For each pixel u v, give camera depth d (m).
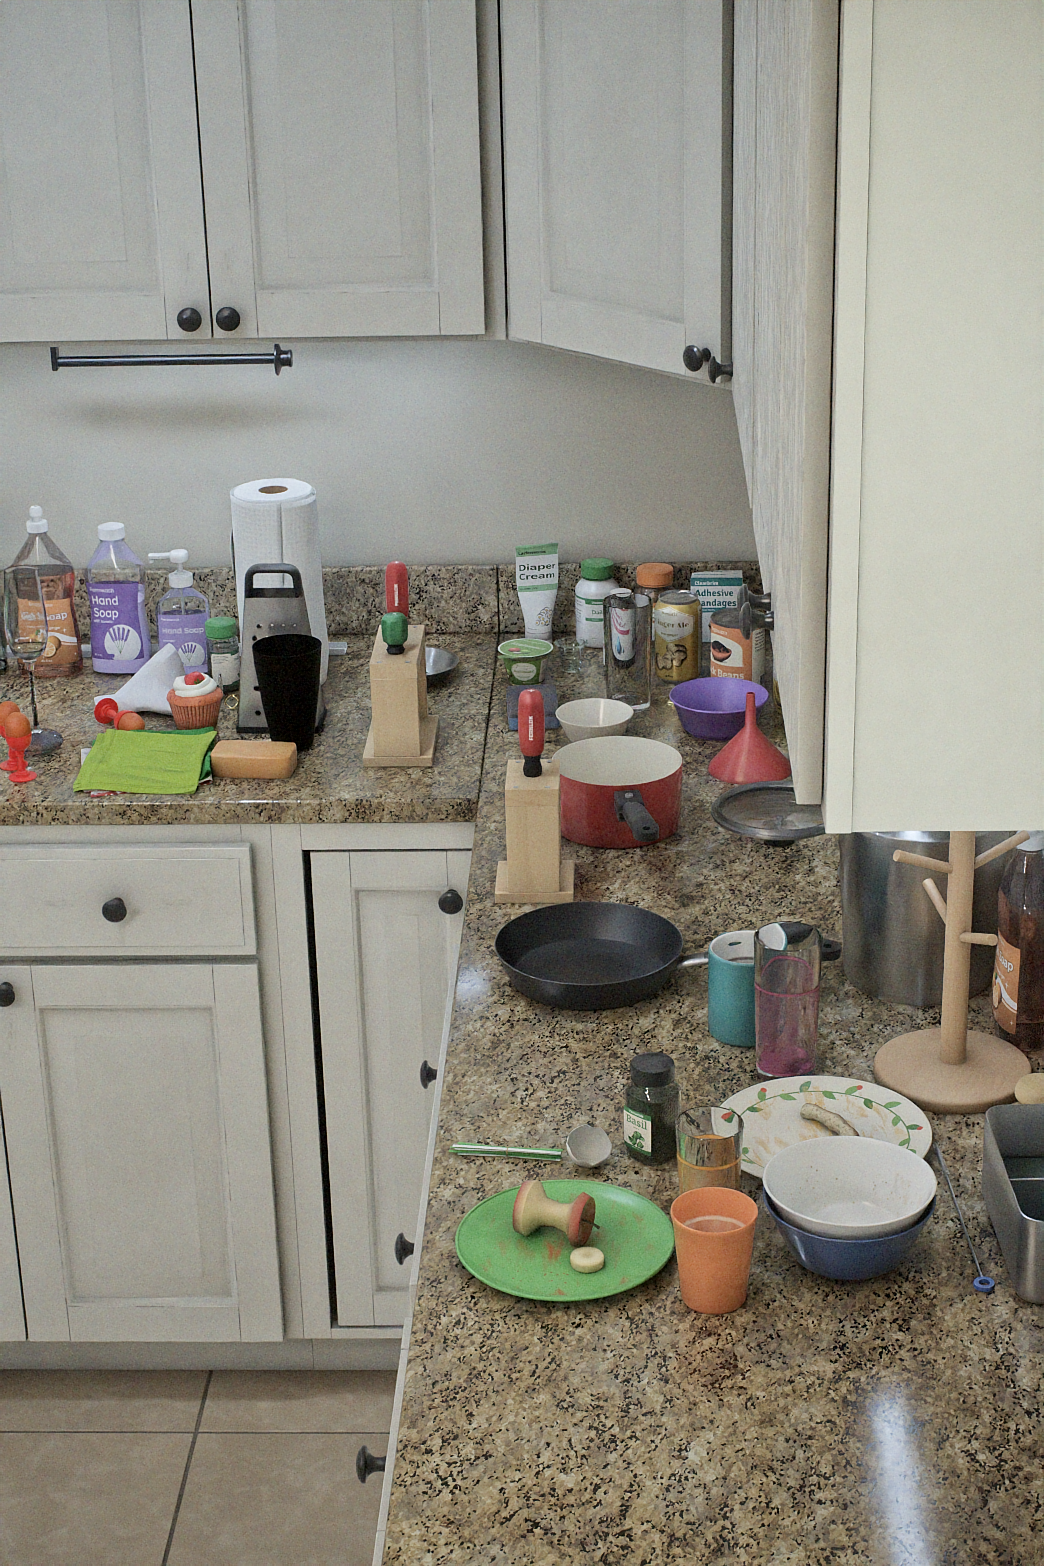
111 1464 3.566
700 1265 2.241
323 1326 3.637
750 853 3.149
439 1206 2.435
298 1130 3.519
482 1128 2.565
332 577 3.872
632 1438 2.107
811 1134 2.525
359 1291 3.616
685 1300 2.275
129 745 3.481
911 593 1.878
